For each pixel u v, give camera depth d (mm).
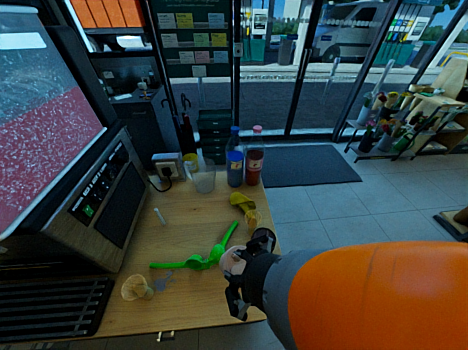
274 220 1678
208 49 1645
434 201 1860
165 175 739
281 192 1943
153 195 748
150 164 2044
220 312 452
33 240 310
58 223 320
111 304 458
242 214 683
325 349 89
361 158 2286
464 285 60
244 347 1014
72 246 348
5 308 407
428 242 88
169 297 475
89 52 1621
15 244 315
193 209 698
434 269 70
